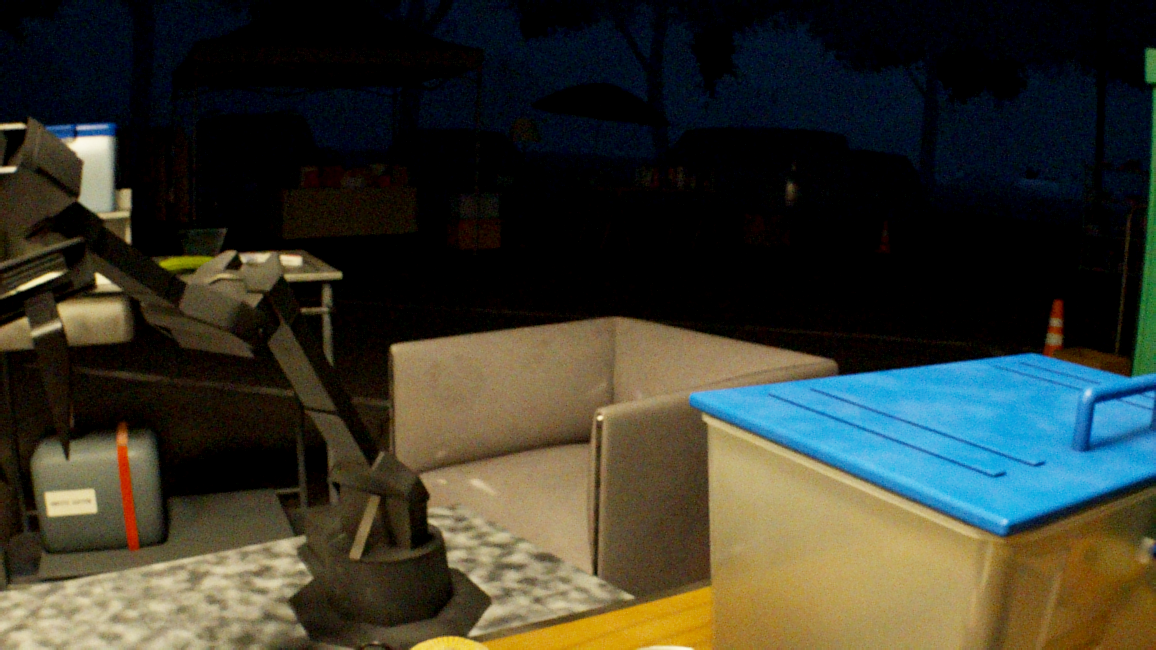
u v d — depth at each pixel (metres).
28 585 1.928
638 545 1.658
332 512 1.112
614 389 2.314
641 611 0.825
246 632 0.909
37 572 2.048
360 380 4.792
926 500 0.487
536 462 2.010
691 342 2.231
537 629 0.785
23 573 2.027
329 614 0.948
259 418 4.029
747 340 6.206
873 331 6.724
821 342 6.226
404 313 6.842
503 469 1.997
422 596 0.945
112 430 2.241
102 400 4.181
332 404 0.848
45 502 2.042
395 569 0.925
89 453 2.089
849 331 6.685
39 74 46.733
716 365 2.127
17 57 45.321
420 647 0.630
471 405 2.087
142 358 5.111
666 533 1.701
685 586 0.879
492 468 2.012
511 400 2.129
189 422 3.910
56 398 0.477
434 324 6.433
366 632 0.916
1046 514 0.456
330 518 1.093
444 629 0.935
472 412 2.089
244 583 1.021
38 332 0.466
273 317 0.727
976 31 36.778
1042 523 0.456
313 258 2.419
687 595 0.859
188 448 3.557
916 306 8.082
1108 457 0.541
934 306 8.136
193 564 1.056
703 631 0.790
